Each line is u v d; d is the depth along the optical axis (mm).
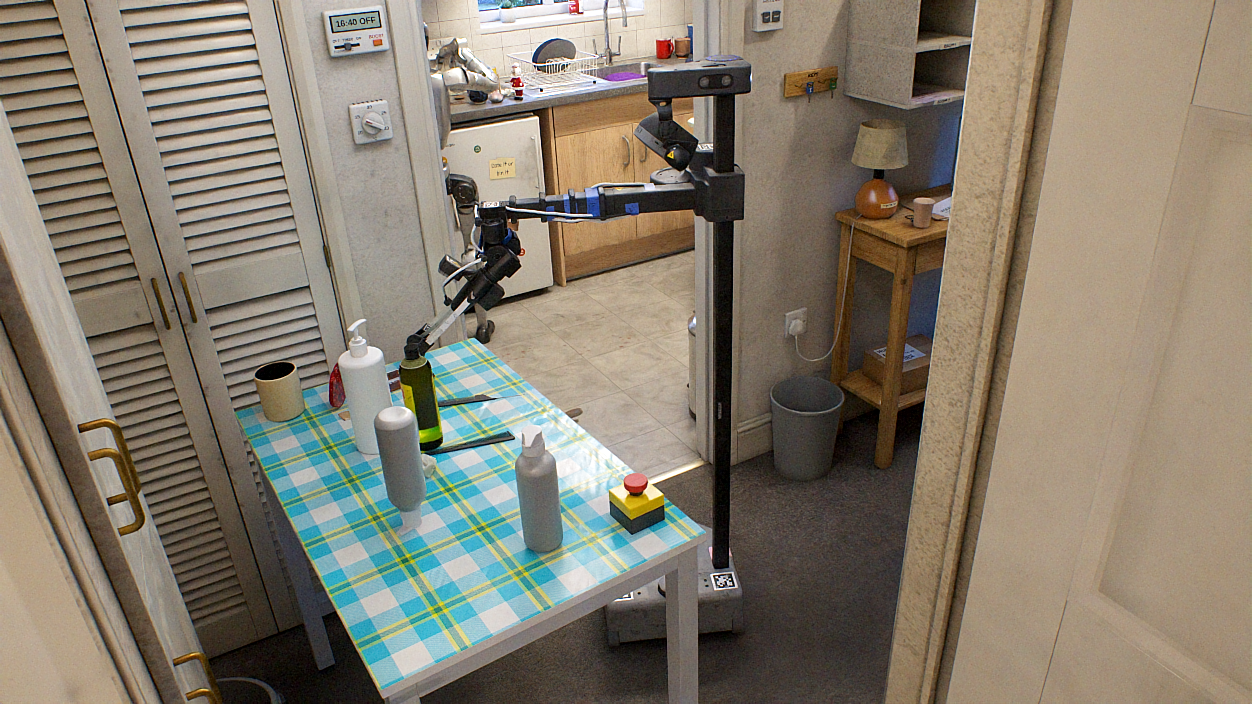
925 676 1075
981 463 917
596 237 4261
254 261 1911
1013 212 788
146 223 1771
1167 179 621
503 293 1781
